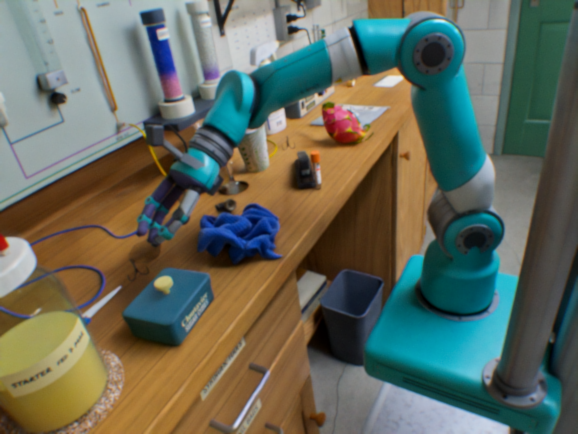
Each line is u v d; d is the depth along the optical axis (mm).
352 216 1436
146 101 885
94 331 549
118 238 749
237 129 571
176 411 451
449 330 703
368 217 1407
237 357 584
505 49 2464
